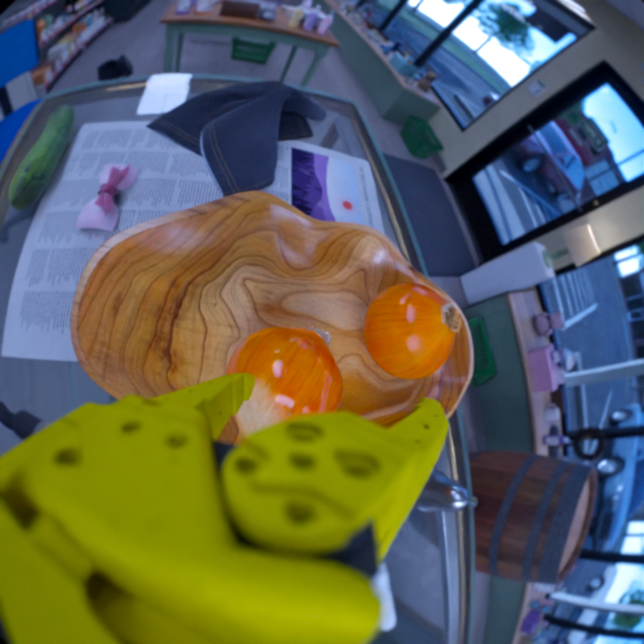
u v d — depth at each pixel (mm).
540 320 1484
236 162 251
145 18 1262
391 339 186
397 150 2093
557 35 668
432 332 180
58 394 737
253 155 254
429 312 182
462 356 279
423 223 1919
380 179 370
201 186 237
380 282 273
